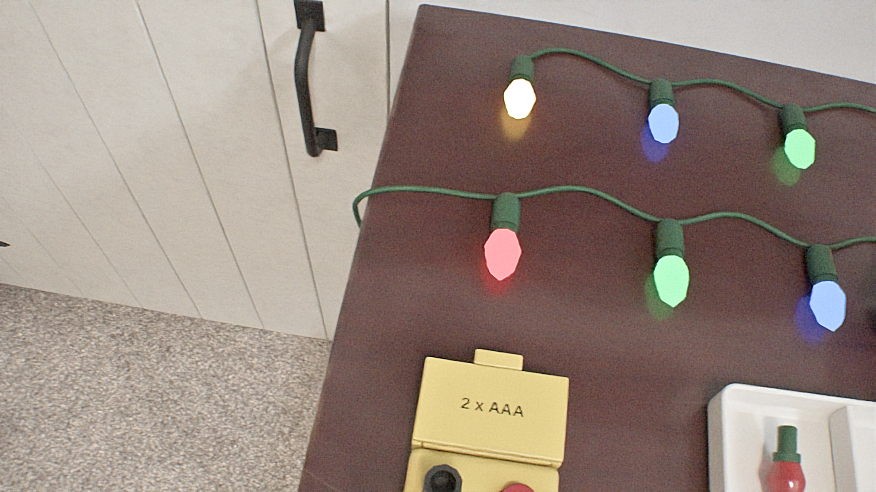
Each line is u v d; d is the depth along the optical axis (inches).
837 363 12.36
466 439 10.25
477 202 13.75
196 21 19.46
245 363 38.87
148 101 22.96
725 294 13.00
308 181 25.92
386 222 13.37
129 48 20.77
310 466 10.86
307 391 38.26
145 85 22.25
